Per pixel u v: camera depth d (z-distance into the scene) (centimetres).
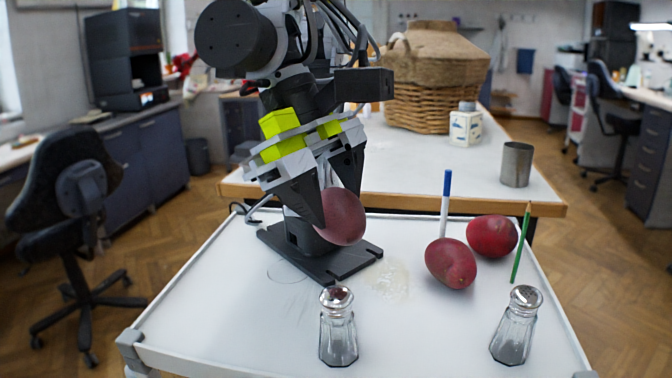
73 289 138.0
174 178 281.6
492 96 567.5
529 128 510.2
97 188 112.7
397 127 143.1
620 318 142.3
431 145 118.5
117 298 149.5
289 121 32.1
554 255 198.7
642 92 241.4
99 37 224.8
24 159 141.9
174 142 278.5
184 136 367.6
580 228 226.7
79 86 236.9
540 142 436.6
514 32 521.4
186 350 38.6
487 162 101.7
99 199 113.6
